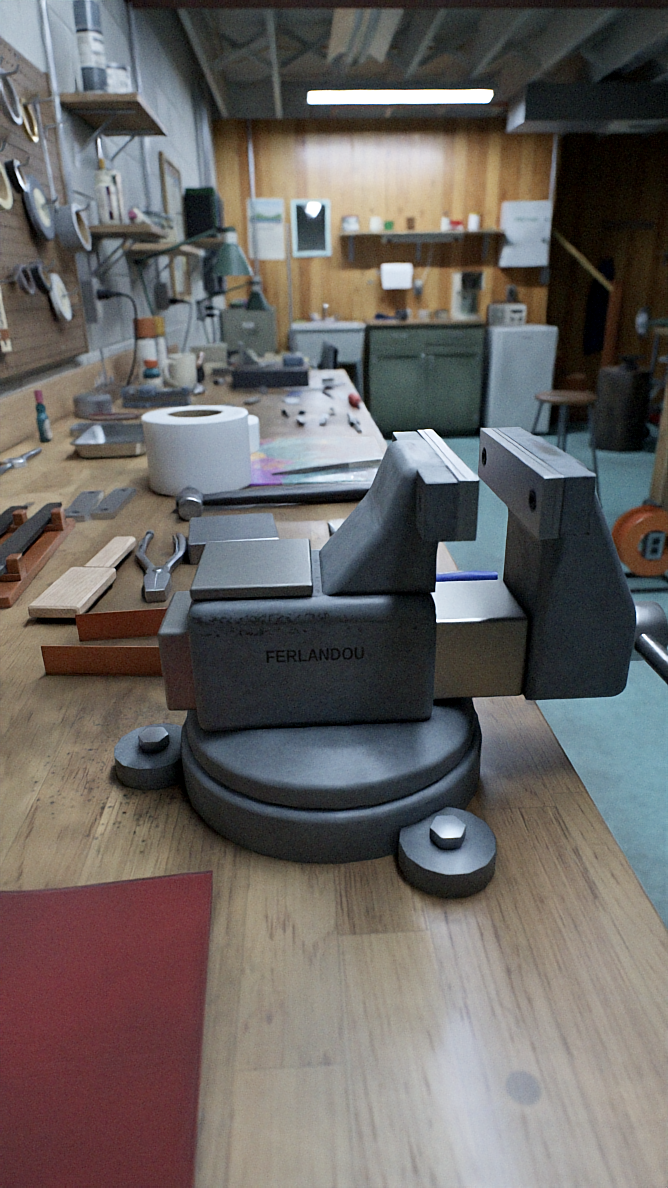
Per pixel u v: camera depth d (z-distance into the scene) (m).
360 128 5.563
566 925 0.344
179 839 0.402
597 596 0.392
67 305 1.700
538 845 0.393
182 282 3.677
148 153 2.998
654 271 6.991
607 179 6.657
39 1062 0.280
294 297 6.009
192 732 0.419
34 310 1.549
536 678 0.411
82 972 0.317
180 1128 0.257
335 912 0.353
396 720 0.408
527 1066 0.283
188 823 0.414
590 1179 0.247
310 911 0.354
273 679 0.392
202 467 1.034
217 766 0.395
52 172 1.699
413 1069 0.282
